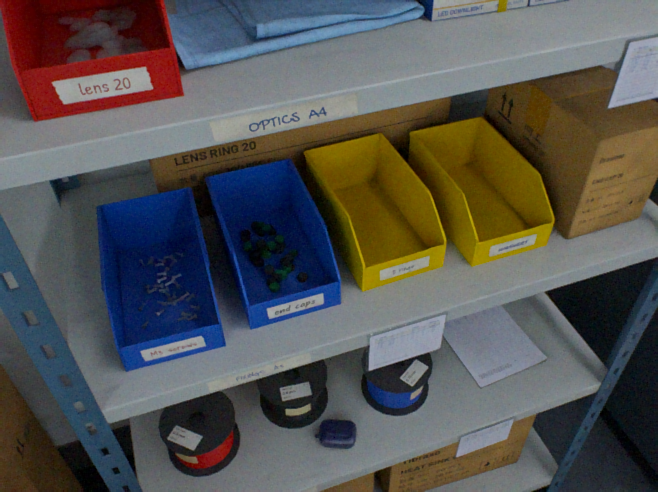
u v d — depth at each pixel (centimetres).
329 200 83.4
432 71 53.6
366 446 103.2
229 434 97.3
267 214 91.5
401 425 106.0
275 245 84.1
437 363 115.2
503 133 95.1
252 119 50.2
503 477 137.9
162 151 49.4
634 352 142.1
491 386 111.3
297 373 105.8
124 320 77.1
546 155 86.2
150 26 60.5
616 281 142.1
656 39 59.5
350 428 103.0
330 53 56.4
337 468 100.5
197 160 85.1
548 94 82.8
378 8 61.4
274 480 99.2
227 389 111.9
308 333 75.6
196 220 77.7
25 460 113.7
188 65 53.3
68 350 59.8
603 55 58.9
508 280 81.5
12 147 46.2
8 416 110.2
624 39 58.4
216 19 61.7
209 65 54.6
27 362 124.5
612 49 58.8
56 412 137.5
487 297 79.6
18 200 100.2
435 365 114.9
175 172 85.1
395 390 102.4
